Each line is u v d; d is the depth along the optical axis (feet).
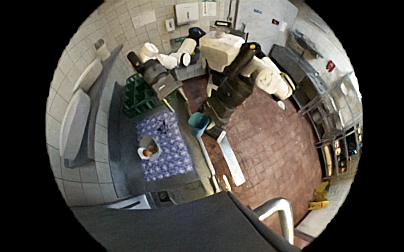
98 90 0.935
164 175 2.088
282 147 5.035
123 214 0.482
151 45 0.896
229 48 1.471
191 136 2.443
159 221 0.415
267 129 5.493
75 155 0.474
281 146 5.061
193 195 2.199
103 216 0.300
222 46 1.503
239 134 5.425
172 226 0.346
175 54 1.551
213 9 2.563
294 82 6.356
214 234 0.230
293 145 5.026
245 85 0.772
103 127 1.863
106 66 1.198
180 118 2.622
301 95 5.171
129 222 0.347
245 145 5.189
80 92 0.588
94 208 0.395
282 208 0.305
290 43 4.551
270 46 5.422
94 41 0.997
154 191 1.985
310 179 3.906
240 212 0.339
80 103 0.602
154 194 2.165
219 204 0.524
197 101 6.237
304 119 5.726
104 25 1.045
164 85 1.075
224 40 1.466
